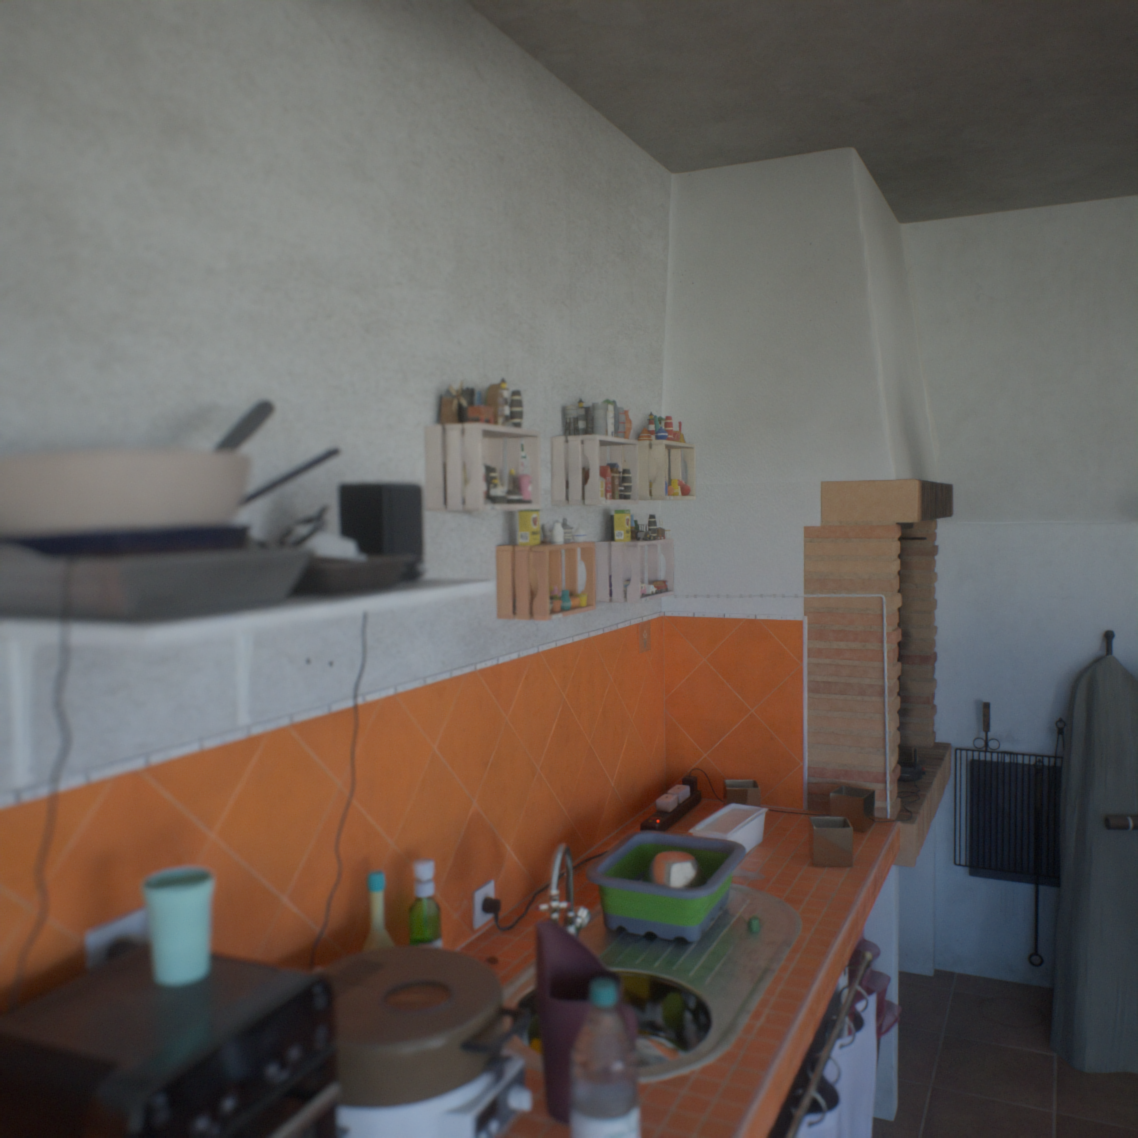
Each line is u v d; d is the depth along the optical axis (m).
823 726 3.155
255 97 1.647
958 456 4.009
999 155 3.256
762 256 3.243
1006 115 2.919
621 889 2.275
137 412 1.445
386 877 1.979
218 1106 1.112
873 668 3.077
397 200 2.000
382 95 1.952
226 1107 1.118
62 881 1.334
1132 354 3.739
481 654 2.312
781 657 3.185
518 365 2.452
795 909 2.409
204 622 1.027
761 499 3.191
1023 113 2.906
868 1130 2.298
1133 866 3.515
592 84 2.663
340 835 1.850
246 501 1.321
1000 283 3.909
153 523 1.066
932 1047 3.564
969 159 3.290
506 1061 1.484
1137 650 3.790
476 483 2.047
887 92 2.743
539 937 1.632
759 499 3.194
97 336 1.383
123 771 1.419
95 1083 1.047
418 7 2.056
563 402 2.675
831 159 3.176
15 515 1.036
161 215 1.479
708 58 2.518
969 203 3.777
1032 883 3.964
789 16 2.307
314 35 1.774
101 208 1.386
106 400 1.398
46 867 1.312
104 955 1.383
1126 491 3.774
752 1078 1.703
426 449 2.092
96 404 1.383
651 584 3.091
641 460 3.006
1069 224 3.799
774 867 2.689
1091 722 3.719
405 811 2.033
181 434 1.517
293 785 1.735
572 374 2.722
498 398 2.116
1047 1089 3.300
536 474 2.271
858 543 3.076
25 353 1.288
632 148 3.078
